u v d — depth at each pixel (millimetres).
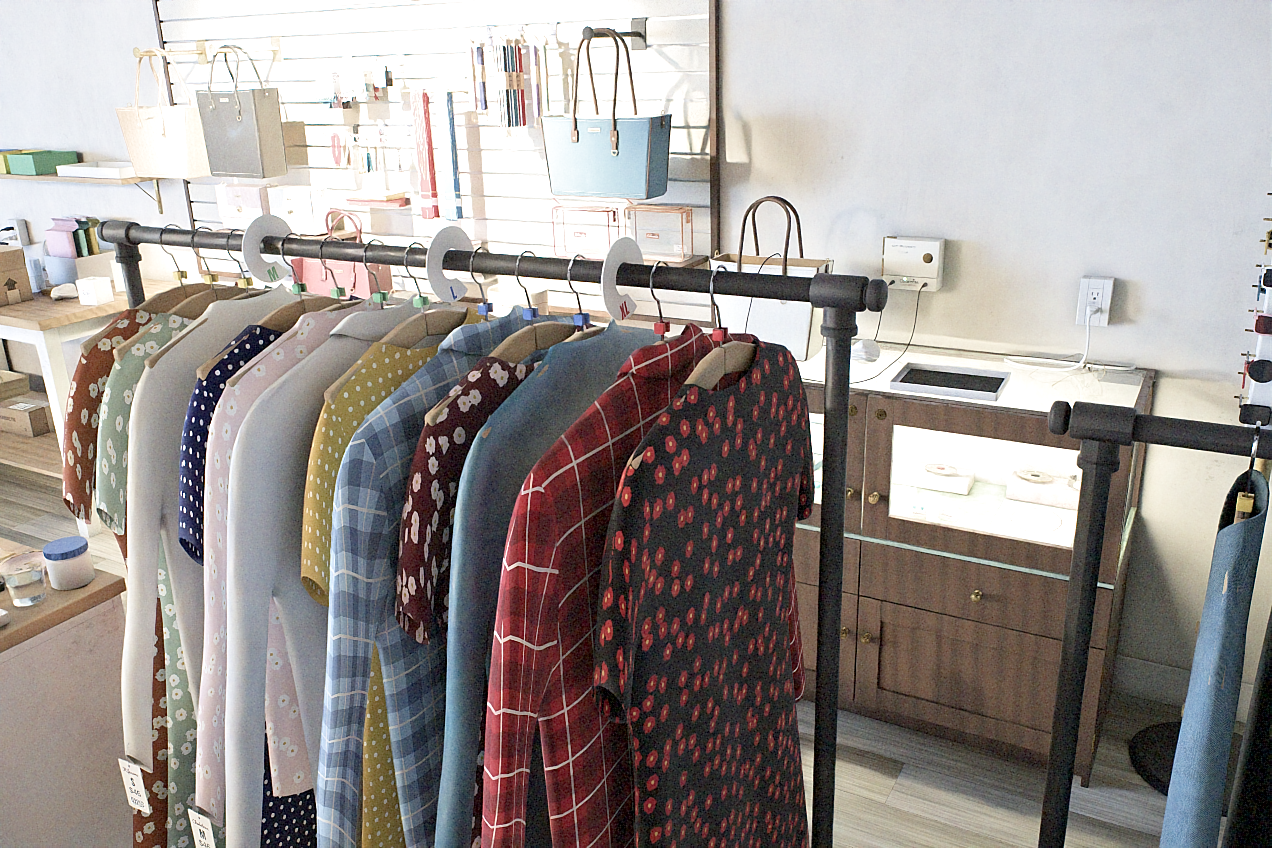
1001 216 2785
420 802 1265
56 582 1890
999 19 2643
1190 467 2745
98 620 1904
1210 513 2755
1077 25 2563
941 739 2848
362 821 1431
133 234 1535
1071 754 1062
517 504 970
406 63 3562
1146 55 2511
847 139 2924
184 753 1559
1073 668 1029
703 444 1081
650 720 1070
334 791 1132
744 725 1313
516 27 3310
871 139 2891
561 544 1007
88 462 1434
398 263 1303
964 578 2614
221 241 1447
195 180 4254
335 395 1197
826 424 1081
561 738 1068
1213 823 762
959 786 2668
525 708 998
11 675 1776
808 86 2932
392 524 1145
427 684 1243
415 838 1273
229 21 3899
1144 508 2833
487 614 1094
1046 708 2621
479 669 1092
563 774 1084
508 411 1094
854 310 1031
